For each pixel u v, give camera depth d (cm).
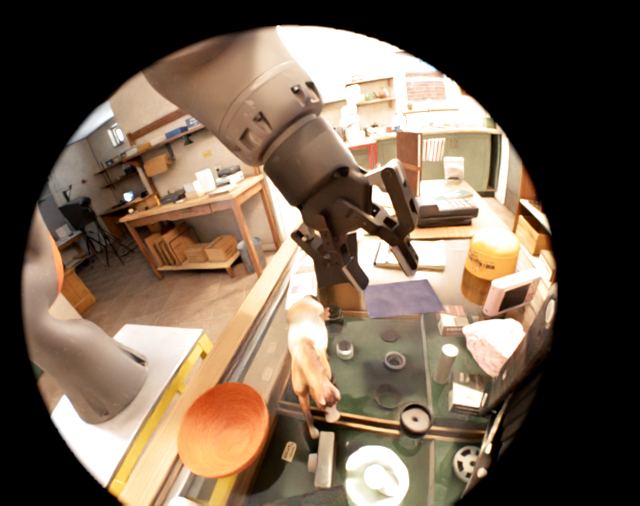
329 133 18.5
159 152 247.5
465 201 61.5
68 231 438.6
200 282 265.4
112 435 47.8
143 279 313.4
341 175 19.7
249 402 31.9
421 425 23.6
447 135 247.4
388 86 274.2
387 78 262.9
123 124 234.7
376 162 267.1
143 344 72.1
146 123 227.9
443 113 271.4
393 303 44.0
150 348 69.8
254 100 15.9
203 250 263.3
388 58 249.1
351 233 44.5
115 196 554.8
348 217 21.2
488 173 255.3
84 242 488.3
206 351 72.9
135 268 356.8
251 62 14.7
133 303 265.1
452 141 249.5
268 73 15.1
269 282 59.9
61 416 54.1
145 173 265.7
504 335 26.6
